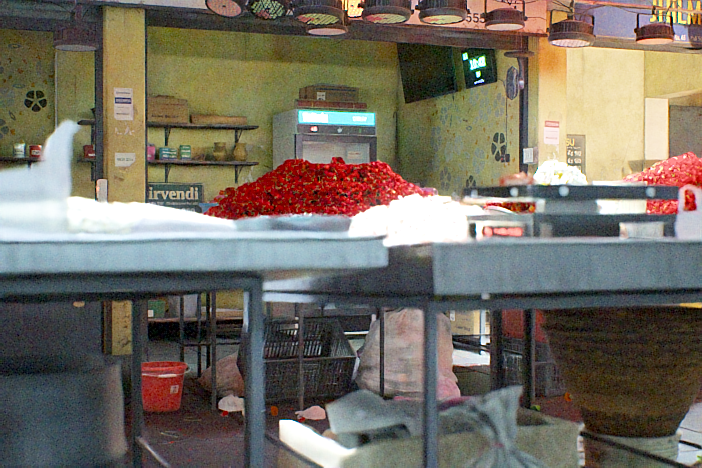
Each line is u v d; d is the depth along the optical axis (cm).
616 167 999.2
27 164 856.7
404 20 624.9
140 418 305.6
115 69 643.7
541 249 208.0
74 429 249.4
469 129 844.6
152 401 548.6
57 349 528.6
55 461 246.6
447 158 880.4
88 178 874.2
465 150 851.3
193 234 183.5
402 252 212.4
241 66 919.3
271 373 605.9
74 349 531.6
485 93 820.3
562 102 756.5
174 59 898.3
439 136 893.8
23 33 854.3
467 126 848.0
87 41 570.3
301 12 594.7
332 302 250.5
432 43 735.2
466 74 841.4
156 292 273.4
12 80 851.8
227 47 914.6
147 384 548.3
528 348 351.5
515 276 205.7
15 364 281.5
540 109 750.2
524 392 352.0
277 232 195.2
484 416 241.5
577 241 210.2
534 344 582.6
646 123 1007.0
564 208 247.8
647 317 365.1
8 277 188.8
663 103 1013.7
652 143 1009.8
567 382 338.2
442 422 328.1
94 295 300.5
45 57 860.7
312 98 891.5
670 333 314.1
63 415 247.7
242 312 877.7
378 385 582.5
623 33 770.4
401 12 609.1
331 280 249.6
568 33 651.7
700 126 1031.8
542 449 287.7
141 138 649.9
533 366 582.5
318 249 191.4
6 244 174.2
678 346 315.9
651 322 313.3
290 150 881.4
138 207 247.9
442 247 200.0
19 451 244.8
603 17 764.1
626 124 1002.5
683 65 955.8
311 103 877.4
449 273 200.4
